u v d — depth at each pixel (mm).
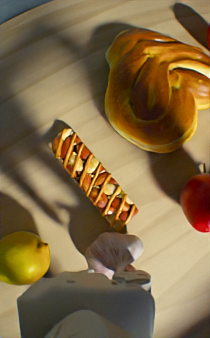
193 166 225
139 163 222
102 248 180
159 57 187
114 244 181
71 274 101
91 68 228
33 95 222
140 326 78
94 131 223
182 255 217
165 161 224
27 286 207
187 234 219
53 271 210
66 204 216
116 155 222
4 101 220
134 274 102
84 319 54
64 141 207
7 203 213
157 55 188
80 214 216
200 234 220
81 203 217
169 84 179
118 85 187
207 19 245
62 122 222
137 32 191
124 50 188
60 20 232
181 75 187
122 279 98
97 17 235
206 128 230
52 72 226
